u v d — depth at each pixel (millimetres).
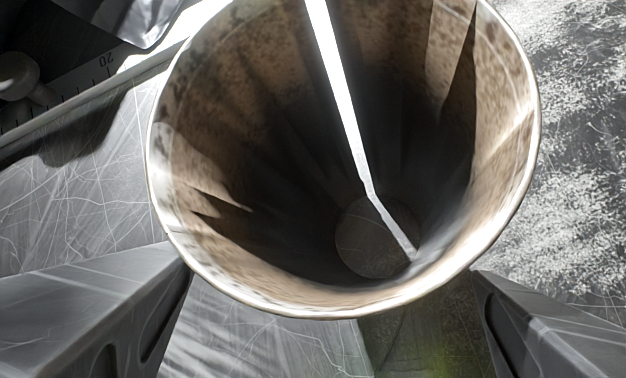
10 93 214
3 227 227
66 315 53
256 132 123
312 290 100
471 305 166
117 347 57
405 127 137
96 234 213
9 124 240
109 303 58
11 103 245
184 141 98
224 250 92
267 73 114
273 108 123
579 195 170
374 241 182
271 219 131
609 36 189
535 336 70
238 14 98
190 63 96
